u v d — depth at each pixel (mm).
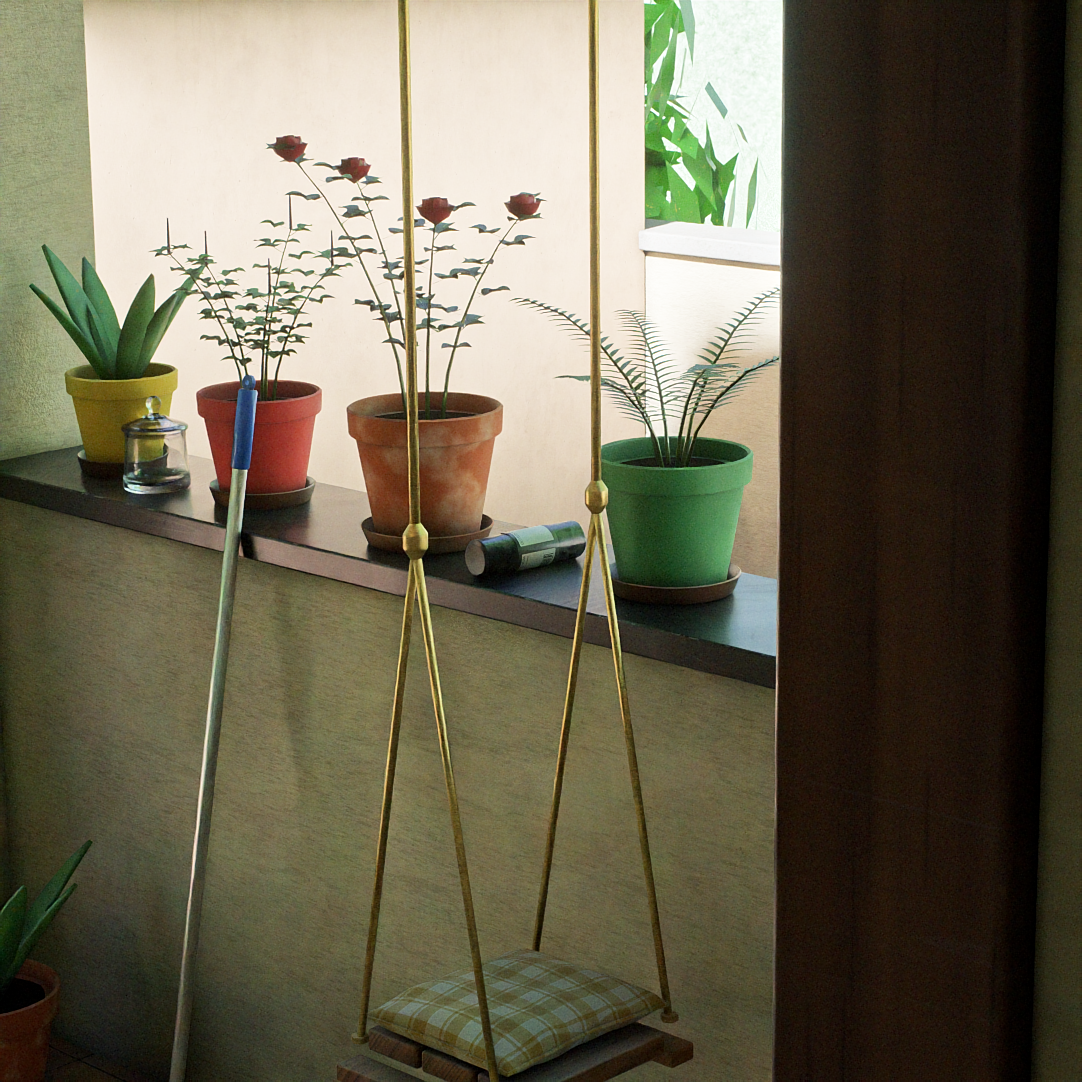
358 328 6406
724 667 3218
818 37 332
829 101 332
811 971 359
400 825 3720
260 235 6148
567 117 6800
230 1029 4072
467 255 6625
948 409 328
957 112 320
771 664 3166
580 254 6911
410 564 3011
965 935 340
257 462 3898
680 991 3405
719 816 3307
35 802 4325
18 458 4282
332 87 6233
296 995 3946
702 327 7002
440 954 3710
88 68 5741
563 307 6896
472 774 3601
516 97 6662
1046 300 322
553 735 3482
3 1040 3994
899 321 331
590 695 3423
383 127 6364
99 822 4213
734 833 3294
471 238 6626
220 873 4021
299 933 3916
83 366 4209
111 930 4242
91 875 4253
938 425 330
